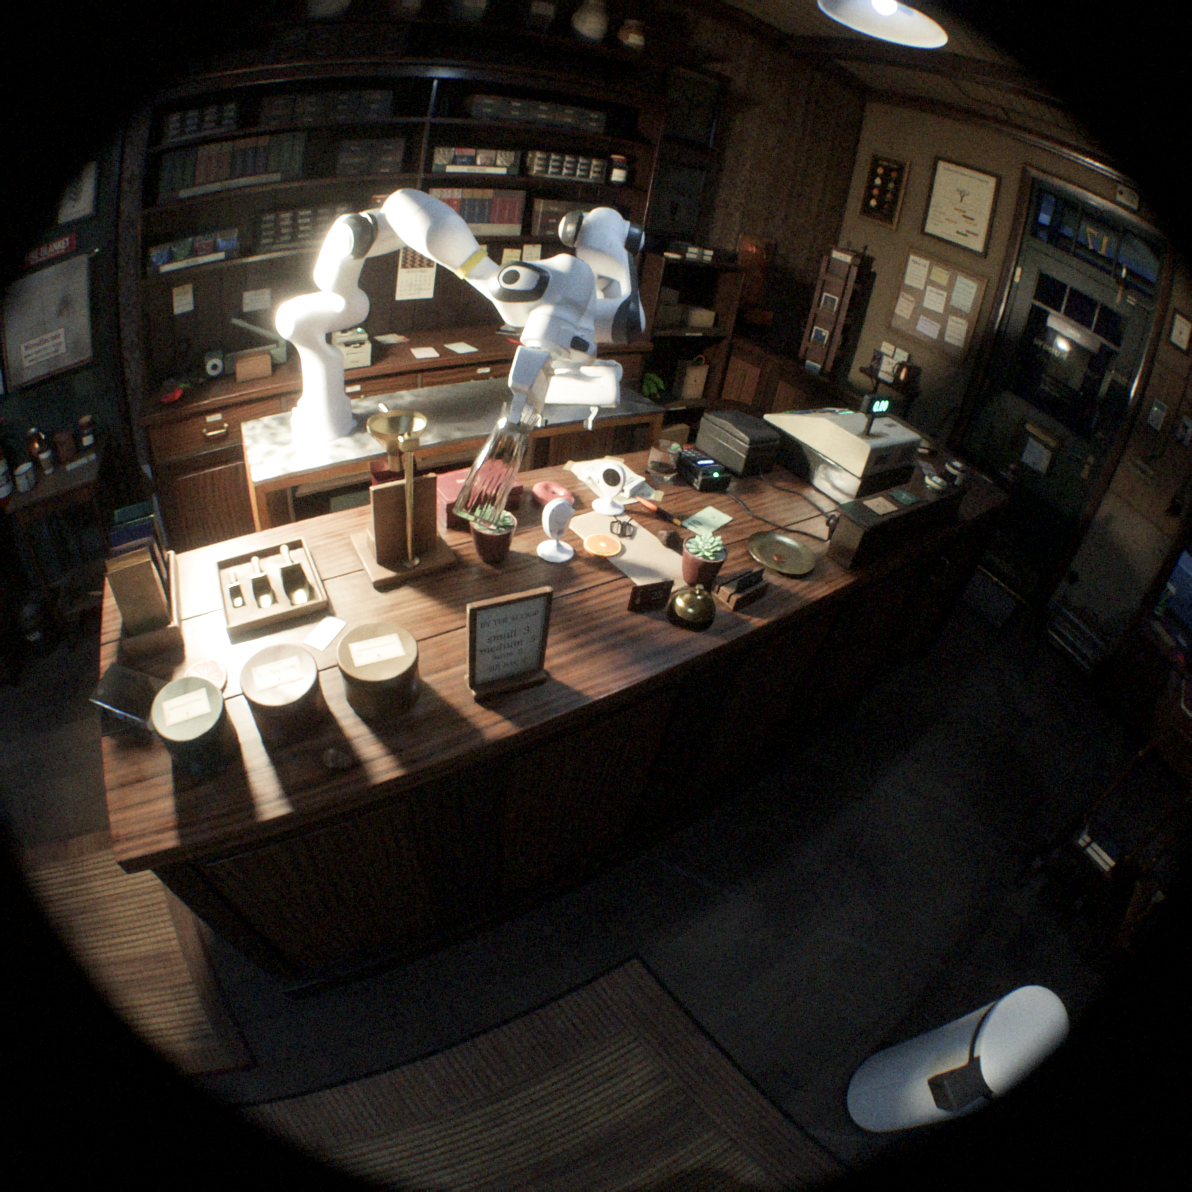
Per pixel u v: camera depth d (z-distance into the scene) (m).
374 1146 0.774
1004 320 2.816
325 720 0.799
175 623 0.817
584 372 1.119
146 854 0.538
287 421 1.514
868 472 1.545
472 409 1.704
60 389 1.505
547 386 1.068
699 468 1.511
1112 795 1.908
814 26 1.943
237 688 0.803
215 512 1.928
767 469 1.672
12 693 1.439
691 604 1.079
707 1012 1.252
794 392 2.864
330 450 1.406
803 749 2.043
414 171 1.827
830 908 1.540
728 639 1.085
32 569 1.738
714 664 1.180
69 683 1.605
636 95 1.961
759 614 1.157
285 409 1.899
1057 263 2.350
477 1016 1.170
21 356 1.240
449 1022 1.140
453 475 1.280
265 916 0.820
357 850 0.860
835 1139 0.880
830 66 2.512
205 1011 0.929
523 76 1.692
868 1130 0.878
